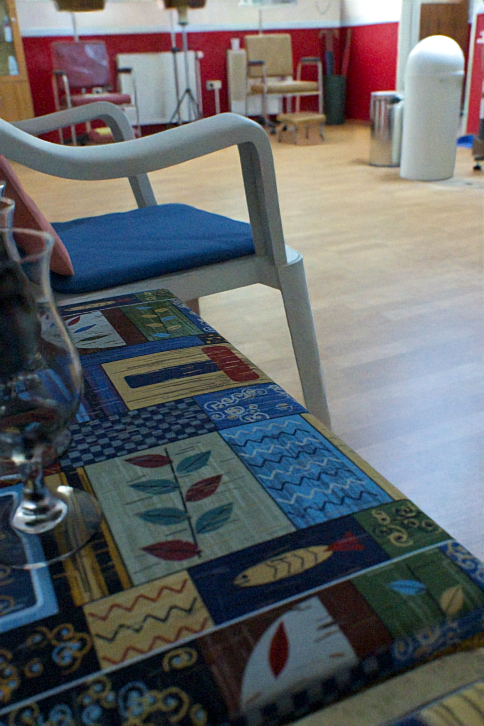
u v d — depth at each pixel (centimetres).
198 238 112.8
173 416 53.2
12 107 539.1
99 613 34.9
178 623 34.2
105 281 95.7
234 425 51.7
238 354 65.1
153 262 100.5
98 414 53.9
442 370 159.6
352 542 39.3
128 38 589.8
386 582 36.5
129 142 85.5
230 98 641.6
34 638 33.5
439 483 118.6
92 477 45.8
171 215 129.8
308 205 335.3
